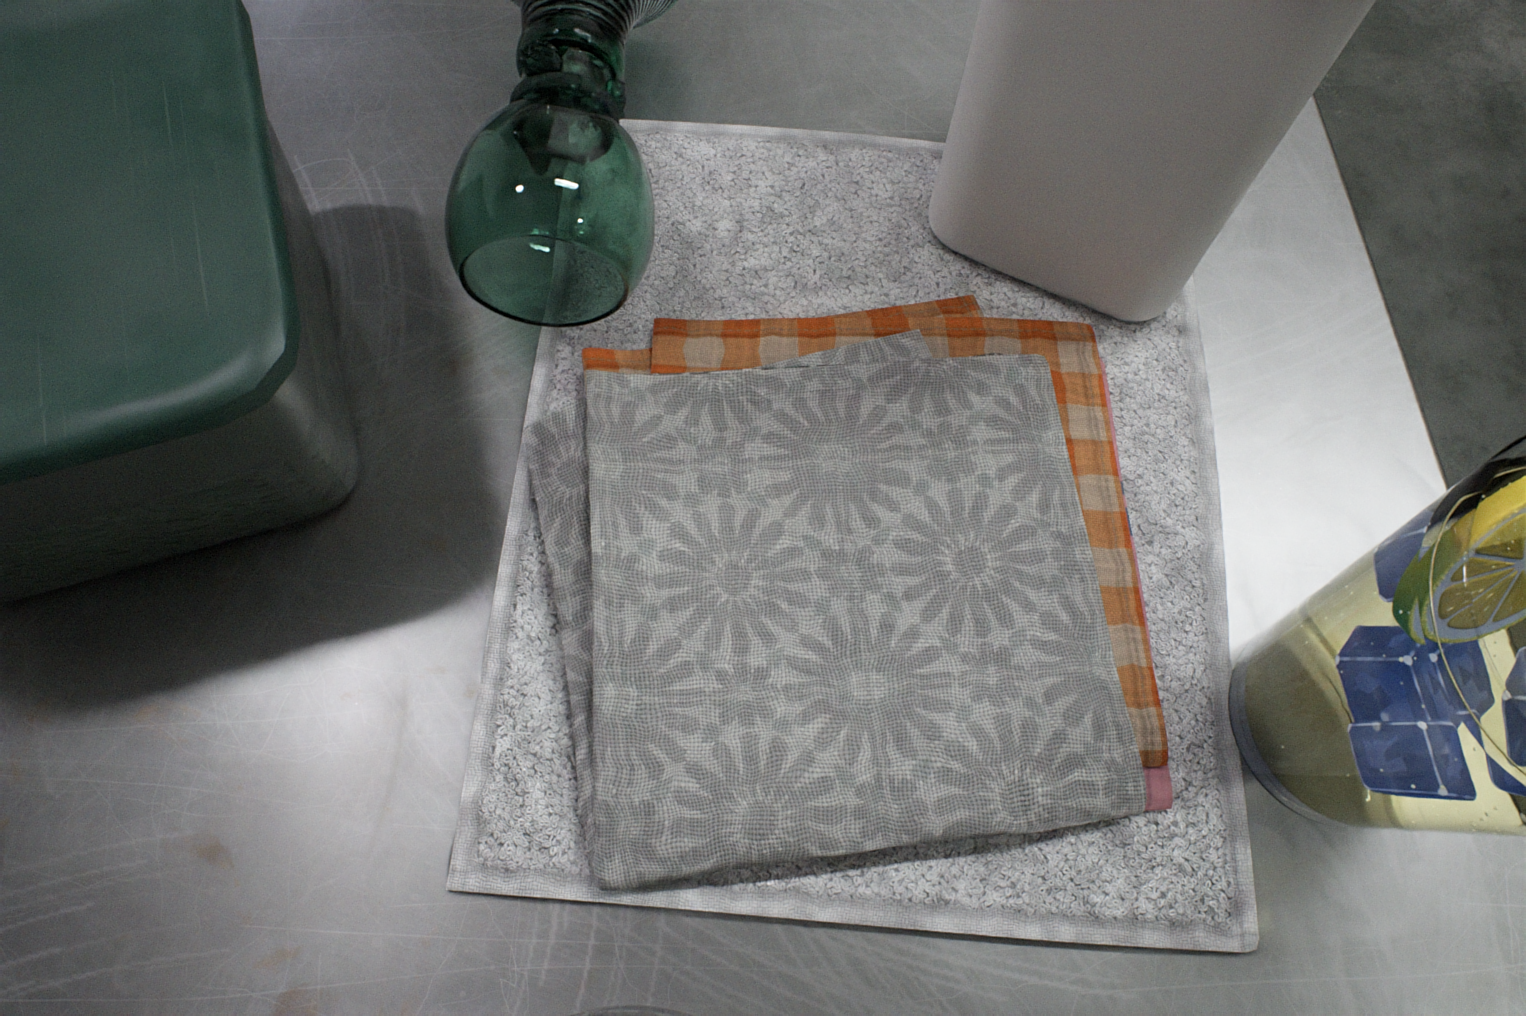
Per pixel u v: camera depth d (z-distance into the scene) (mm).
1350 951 296
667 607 308
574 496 326
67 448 240
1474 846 308
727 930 296
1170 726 315
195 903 295
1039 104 298
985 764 292
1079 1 264
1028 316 368
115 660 321
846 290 371
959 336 355
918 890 296
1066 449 337
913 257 377
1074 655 309
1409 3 1478
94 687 318
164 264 260
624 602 306
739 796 287
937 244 379
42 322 253
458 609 330
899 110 409
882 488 328
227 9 290
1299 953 296
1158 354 363
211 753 311
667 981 290
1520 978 294
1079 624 314
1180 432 352
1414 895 302
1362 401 364
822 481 329
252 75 284
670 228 379
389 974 289
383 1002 287
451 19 423
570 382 355
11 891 295
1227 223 392
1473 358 1255
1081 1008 289
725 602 312
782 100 410
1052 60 283
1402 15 1468
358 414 355
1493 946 297
